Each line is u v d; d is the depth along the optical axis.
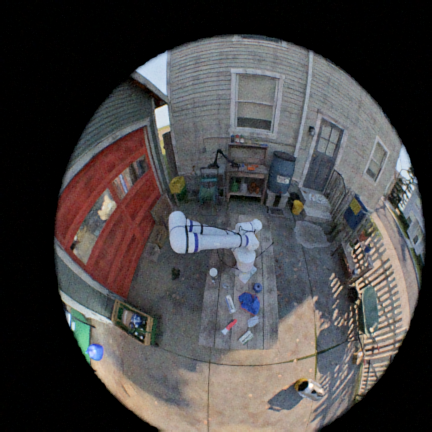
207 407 0.808
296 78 0.996
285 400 0.880
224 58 0.760
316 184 3.047
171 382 0.975
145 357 1.107
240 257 1.025
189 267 2.123
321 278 2.077
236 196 3.318
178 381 1.017
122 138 0.990
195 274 2.059
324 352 1.286
